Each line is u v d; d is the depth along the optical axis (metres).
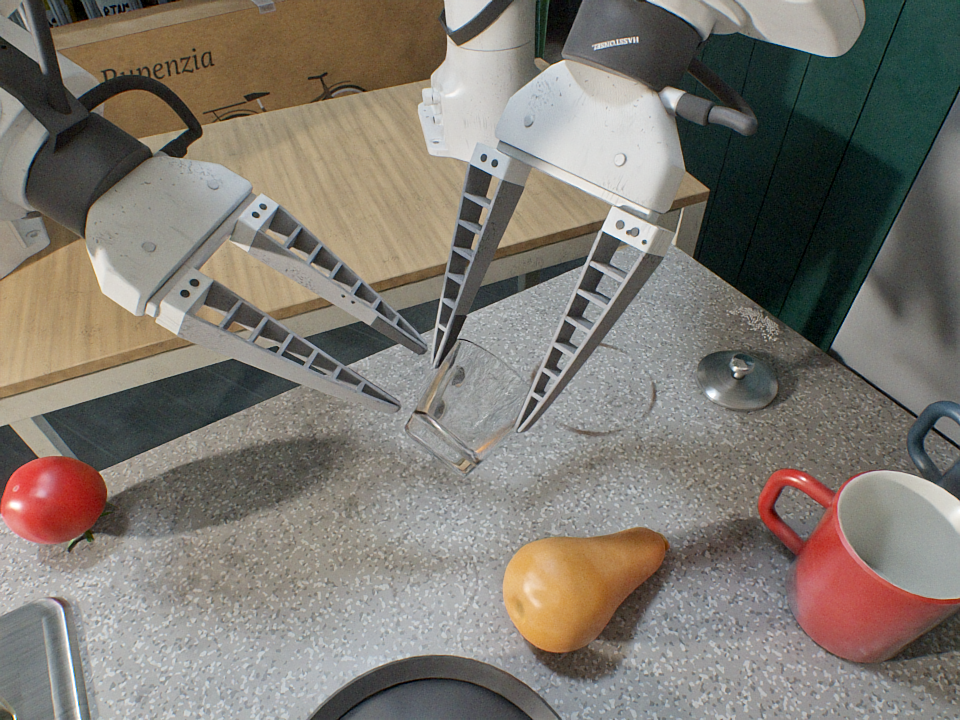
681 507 0.467
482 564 0.441
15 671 0.396
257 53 1.906
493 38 0.748
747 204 1.352
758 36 0.292
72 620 0.419
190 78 1.852
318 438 0.521
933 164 0.433
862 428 0.511
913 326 0.493
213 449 0.516
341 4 1.945
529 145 0.323
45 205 0.307
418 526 0.462
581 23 0.288
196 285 0.315
